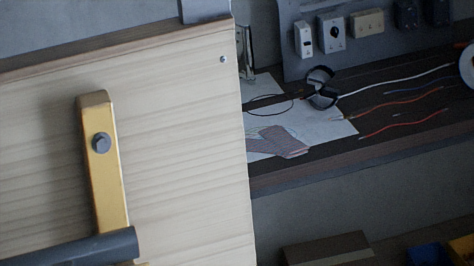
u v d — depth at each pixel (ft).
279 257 14.086
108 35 4.682
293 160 11.305
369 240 14.363
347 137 11.567
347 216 14.168
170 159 4.811
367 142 11.436
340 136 11.595
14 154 4.618
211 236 4.975
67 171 4.703
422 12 12.947
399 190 14.257
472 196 14.586
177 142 4.796
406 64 12.810
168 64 4.679
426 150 11.678
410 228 14.476
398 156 11.610
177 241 4.938
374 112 11.946
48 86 4.570
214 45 4.708
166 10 12.724
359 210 14.188
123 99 4.673
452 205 14.544
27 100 4.564
